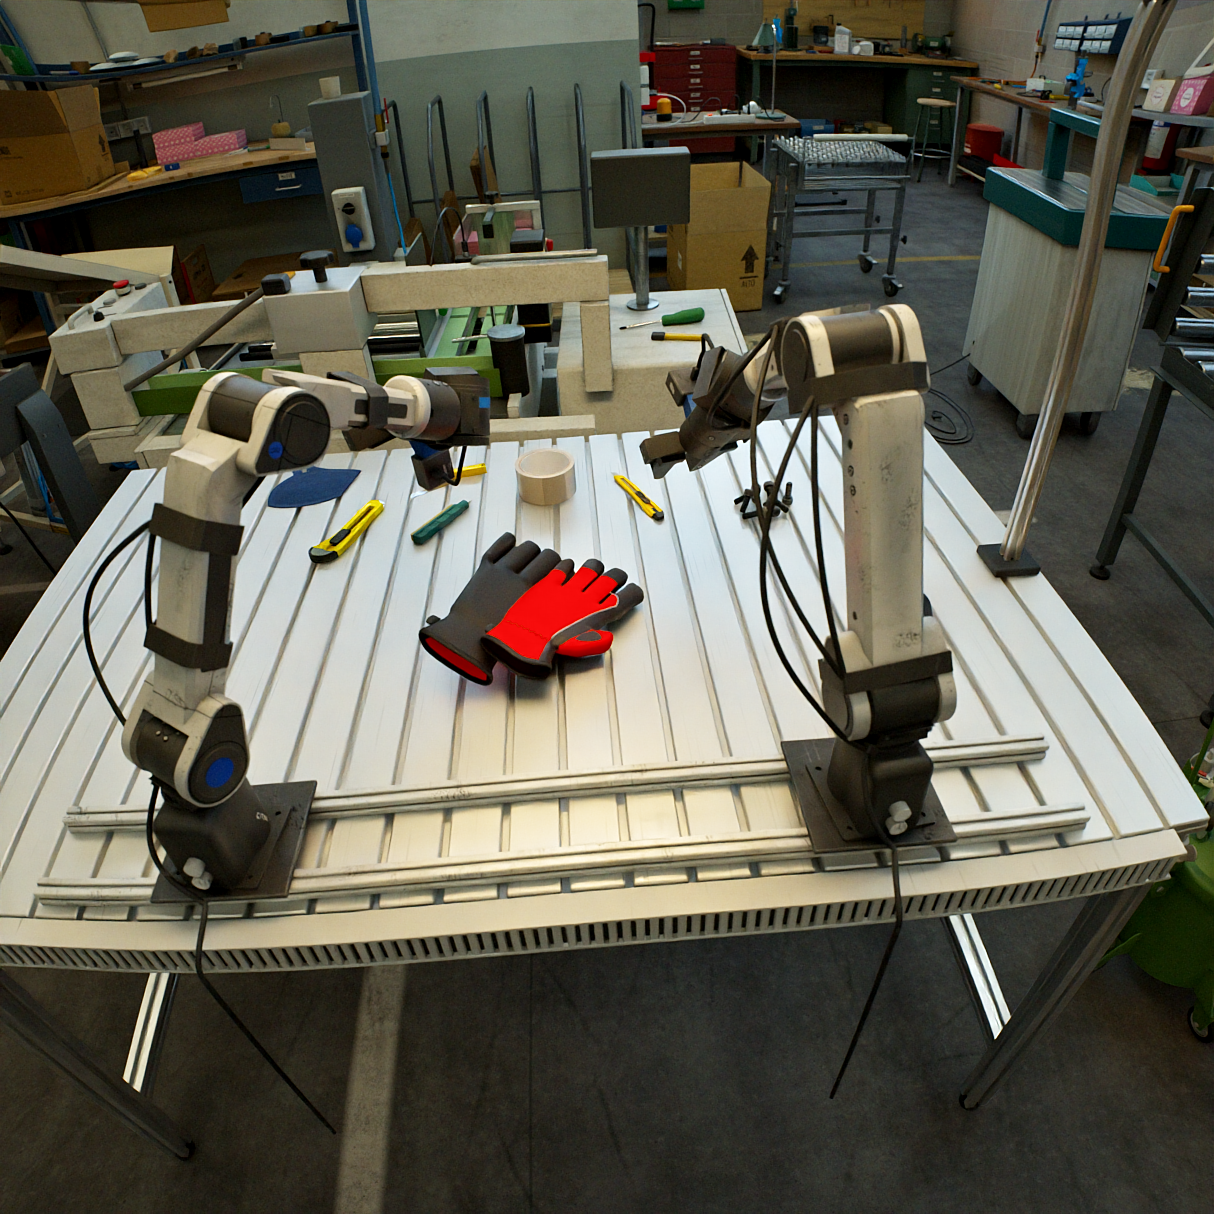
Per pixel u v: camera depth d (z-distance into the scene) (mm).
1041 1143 1193
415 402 765
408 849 766
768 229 4341
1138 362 3477
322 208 4268
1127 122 709
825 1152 1230
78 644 1043
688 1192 1199
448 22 3736
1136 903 843
